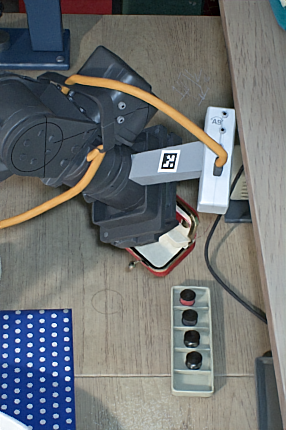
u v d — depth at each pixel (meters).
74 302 1.353
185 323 1.329
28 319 1.330
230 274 1.398
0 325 1.321
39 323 1.326
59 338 1.311
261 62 0.901
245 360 1.300
